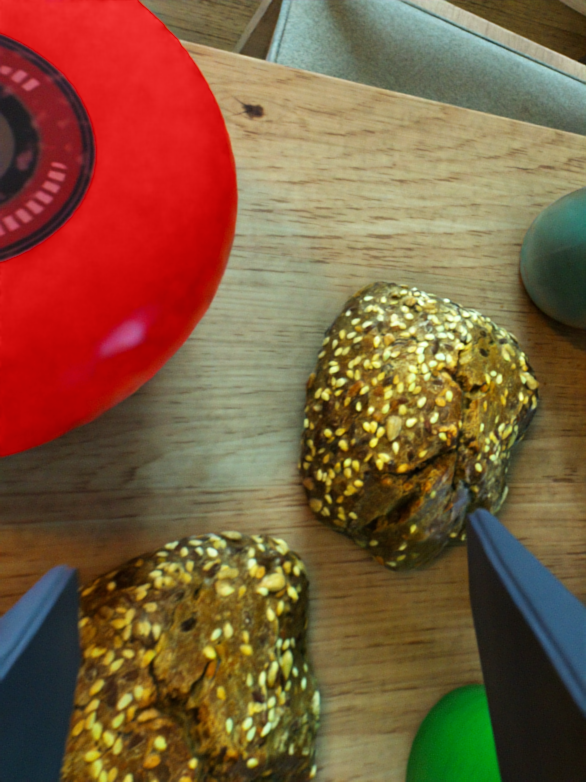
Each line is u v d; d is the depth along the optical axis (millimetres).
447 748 295
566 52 1473
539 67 837
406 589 333
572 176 430
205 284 224
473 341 337
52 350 191
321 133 364
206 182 220
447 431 309
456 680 334
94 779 238
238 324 326
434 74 765
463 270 383
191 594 269
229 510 308
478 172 401
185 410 309
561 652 70
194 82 228
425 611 335
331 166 363
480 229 393
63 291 192
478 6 1399
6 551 273
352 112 375
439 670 332
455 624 340
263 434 320
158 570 272
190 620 264
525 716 78
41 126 196
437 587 339
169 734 246
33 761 78
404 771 317
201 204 218
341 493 304
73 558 281
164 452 302
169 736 246
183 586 269
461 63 786
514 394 346
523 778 80
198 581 274
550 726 71
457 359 325
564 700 67
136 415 301
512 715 83
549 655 71
